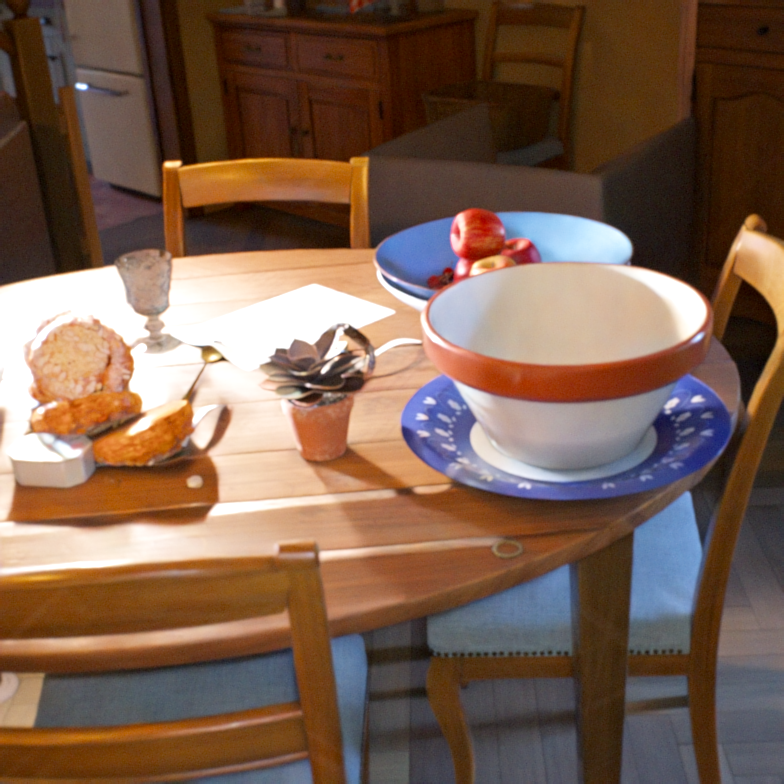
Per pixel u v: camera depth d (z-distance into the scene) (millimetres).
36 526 1314
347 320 1830
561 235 1887
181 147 4976
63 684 1509
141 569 947
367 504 1313
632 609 1584
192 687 1480
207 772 1134
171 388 1637
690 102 3221
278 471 1396
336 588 1167
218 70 4897
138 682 1493
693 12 3117
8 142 2696
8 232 2629
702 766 1668
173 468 1420
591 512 1267
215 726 1100
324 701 1104
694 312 1352
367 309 1868
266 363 1421
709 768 1668
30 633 980
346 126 4416
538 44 4213
